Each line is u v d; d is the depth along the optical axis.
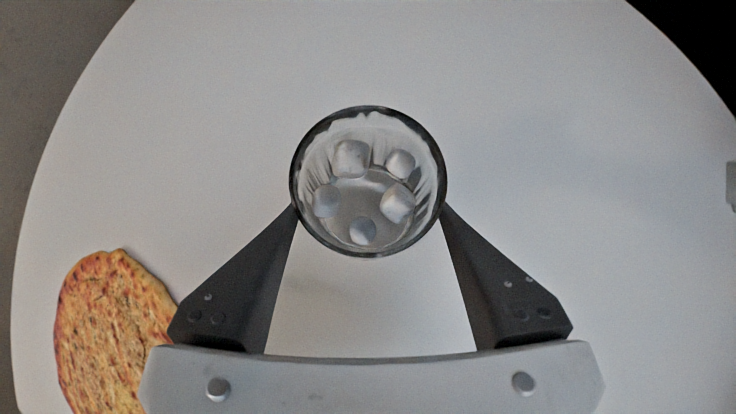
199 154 0.247
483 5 0.301
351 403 0.054
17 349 0.172
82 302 0.203
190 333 0.067
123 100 0.245
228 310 0.075
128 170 0.237
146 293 0.215
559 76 0.296
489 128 0.275
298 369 0.059
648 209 0.286
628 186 0.286
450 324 0.248
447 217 0.132
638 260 0.275
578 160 0.282
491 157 0.271
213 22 0.268
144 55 0.255
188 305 0.075
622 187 0.285
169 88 0.252
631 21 0.344
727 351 0.280
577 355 0.062
